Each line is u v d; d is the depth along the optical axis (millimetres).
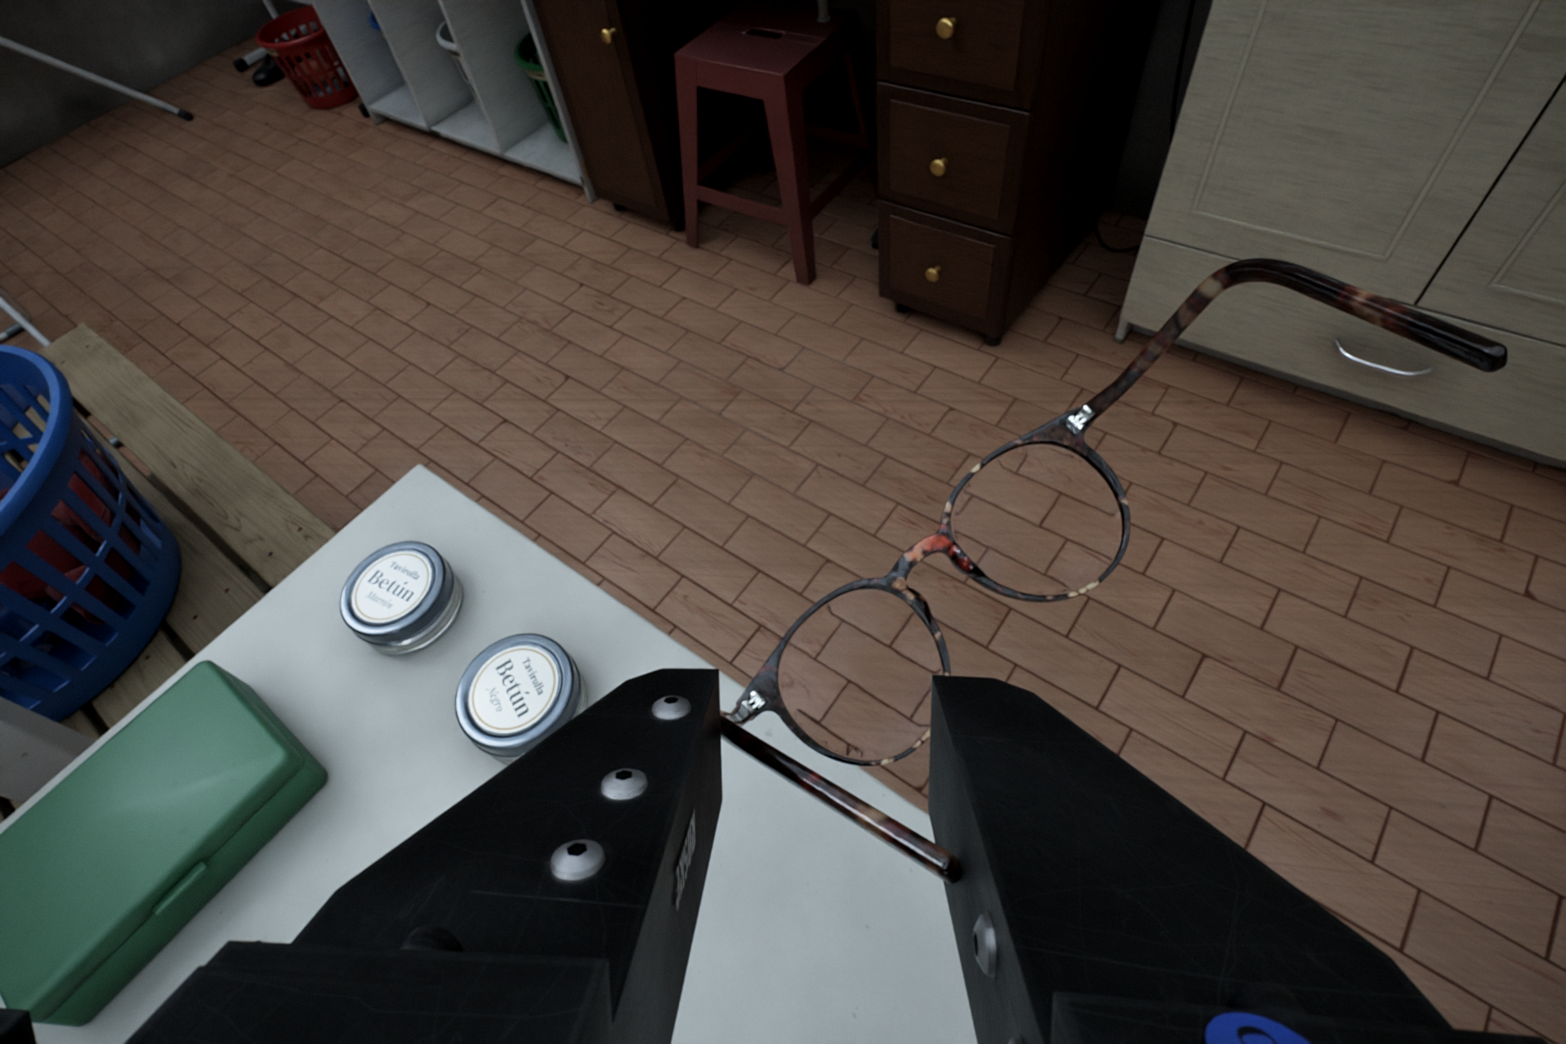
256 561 955
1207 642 1184
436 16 2313
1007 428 1482
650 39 1664
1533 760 1027
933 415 1529
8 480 1111
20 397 1226
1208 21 1091
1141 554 1287
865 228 1913
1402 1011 68
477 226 2182
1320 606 1192
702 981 361
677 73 1655
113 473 887
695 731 116
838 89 2053
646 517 1486
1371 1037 58
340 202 2381
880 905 369
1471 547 1210
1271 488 1323
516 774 107
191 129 2864
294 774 424
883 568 1344
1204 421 1424
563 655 440
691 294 1863
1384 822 1012
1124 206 1788
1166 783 1077
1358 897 968
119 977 392
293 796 430
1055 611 1250
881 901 370
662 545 1442
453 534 543
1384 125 1048
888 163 1419
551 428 1666
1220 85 1135
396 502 569
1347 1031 59
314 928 80
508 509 1550
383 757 452
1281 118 1116
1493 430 1225
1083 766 106
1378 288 1189
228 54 3258
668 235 2022
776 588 1352
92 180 2734
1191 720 1121
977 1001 93
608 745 113
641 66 1676
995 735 114
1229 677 1148
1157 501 1341
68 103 2986
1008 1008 78
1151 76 1570
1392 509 1267
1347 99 1054
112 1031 387
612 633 477
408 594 482
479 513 551
